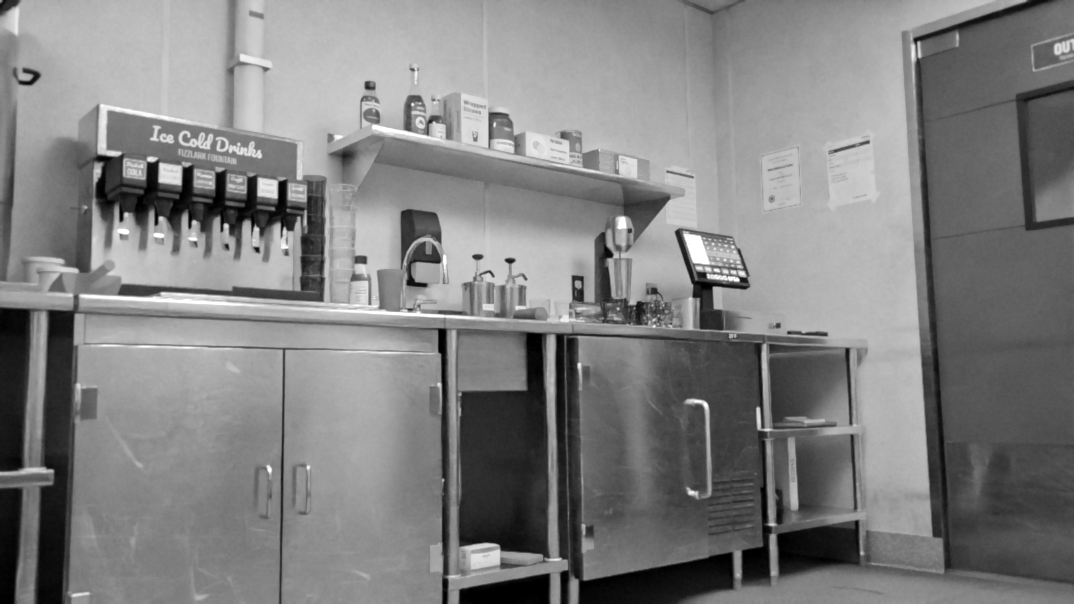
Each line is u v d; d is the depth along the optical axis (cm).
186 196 252.1
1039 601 307.6
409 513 236.1
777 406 419.1
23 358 223.6
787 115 424.1
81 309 189.7
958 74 368.3
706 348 323.3
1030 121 680.2
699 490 305.2
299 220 306.3
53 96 261.2
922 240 371.4
